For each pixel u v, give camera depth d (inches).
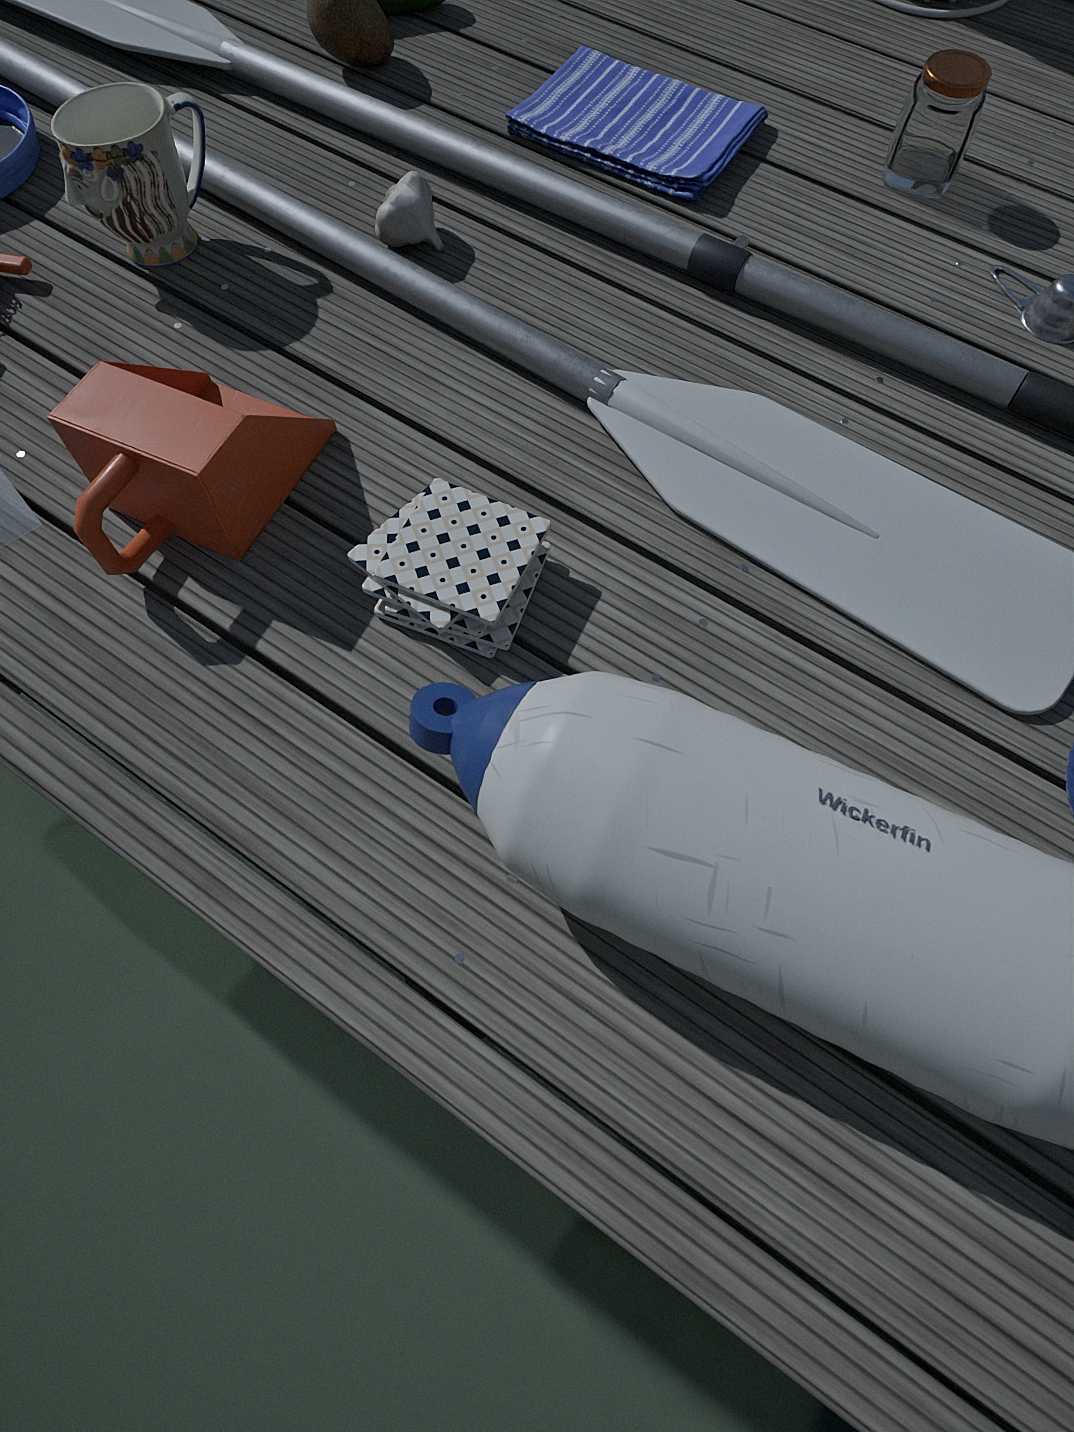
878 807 18.84
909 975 17.60
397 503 29.12
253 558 28.19
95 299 33.10
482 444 30.23
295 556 28.23
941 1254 20.11
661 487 28.91
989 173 36.66
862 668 26.68
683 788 18.70
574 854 19.22
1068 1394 19.02
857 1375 19.13
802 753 20.00
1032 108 38.78
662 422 29.39
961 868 18.07
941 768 25.23
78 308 32.89
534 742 19.64
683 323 32.79
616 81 38.56
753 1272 19.93
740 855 18.24
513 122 37.05
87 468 27.10
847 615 27.27
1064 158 37.12
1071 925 17.55
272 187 34.01
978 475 29.81
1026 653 26.18
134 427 25.27
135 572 27.23
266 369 31.64
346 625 27.15
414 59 39.85
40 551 28.19
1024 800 24.83
